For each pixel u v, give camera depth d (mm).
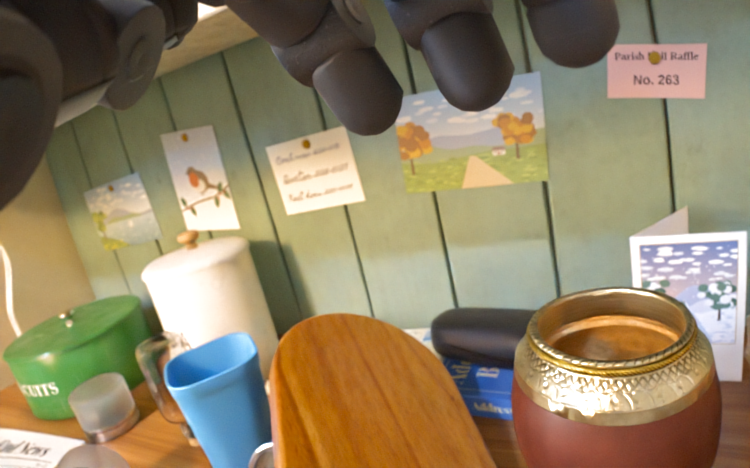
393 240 478
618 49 340
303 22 84
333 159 472
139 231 632
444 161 426
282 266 551
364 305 522
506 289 447
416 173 441
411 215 460
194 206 573
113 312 561
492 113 395
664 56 327
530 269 430
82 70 59
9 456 433
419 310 495
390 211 468
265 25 84
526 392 207
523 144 394
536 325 220
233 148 520
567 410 186
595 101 361
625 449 174
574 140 378
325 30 86
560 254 414
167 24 81
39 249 659
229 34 416
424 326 499
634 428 173
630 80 344
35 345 507
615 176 374
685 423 171
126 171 604
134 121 568
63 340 502
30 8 51
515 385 222
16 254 625
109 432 439
